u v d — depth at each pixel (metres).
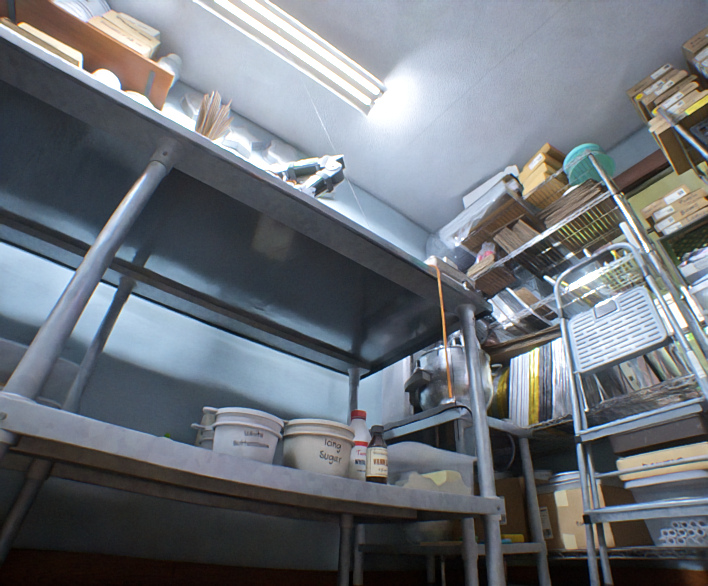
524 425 1.545
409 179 2.624
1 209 0.954
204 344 1.424
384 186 2.685
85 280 0.523
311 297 1.260
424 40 1.848
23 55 0.596
